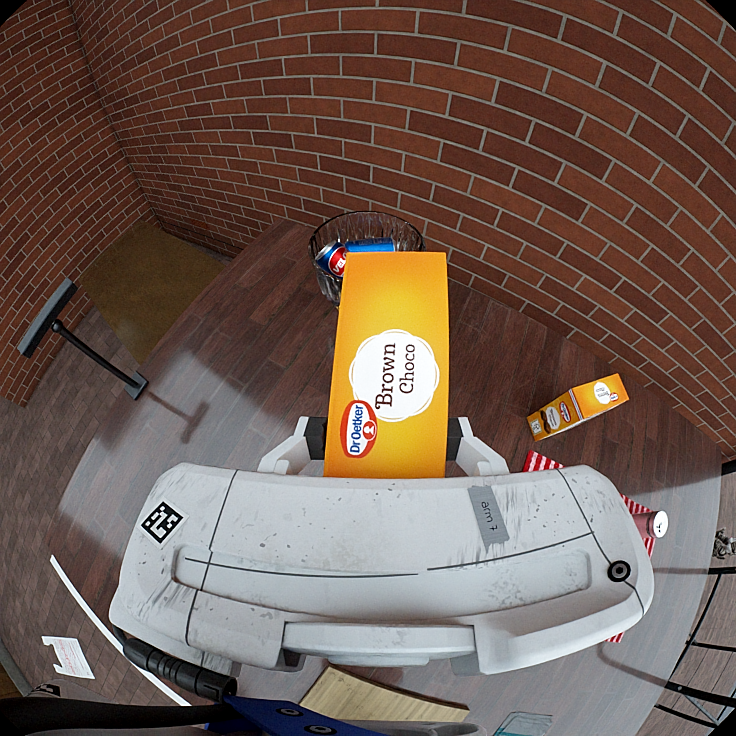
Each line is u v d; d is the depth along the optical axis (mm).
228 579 73
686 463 534
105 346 1542
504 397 634
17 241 873
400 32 414
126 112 936
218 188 1279
